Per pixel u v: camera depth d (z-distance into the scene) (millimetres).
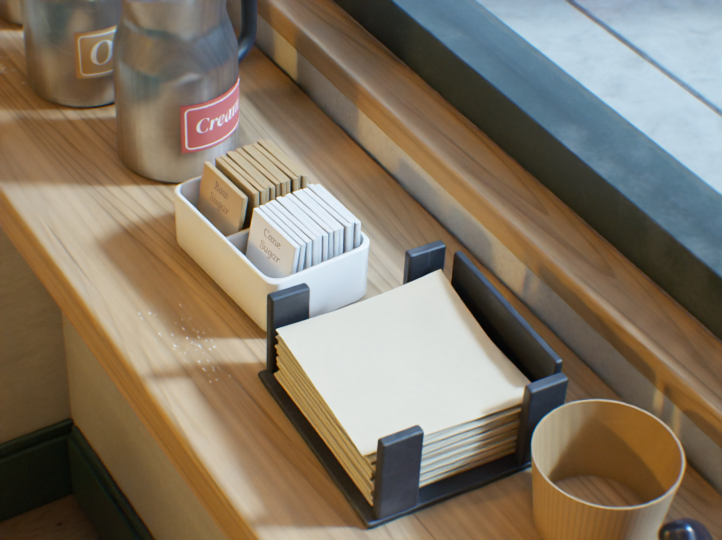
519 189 1158
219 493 998
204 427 1036
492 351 1029
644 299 1071
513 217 1133
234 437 1030
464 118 1224
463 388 1003
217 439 1028
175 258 1163
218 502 1003
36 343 2194
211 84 1183
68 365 2241
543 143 1147
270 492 996
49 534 2324
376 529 977
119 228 1187
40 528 2332
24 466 2296
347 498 990
